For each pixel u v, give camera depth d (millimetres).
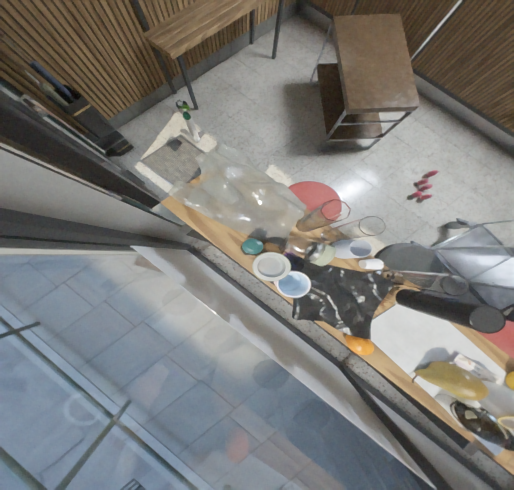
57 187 225
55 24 896
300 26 1625
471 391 292
